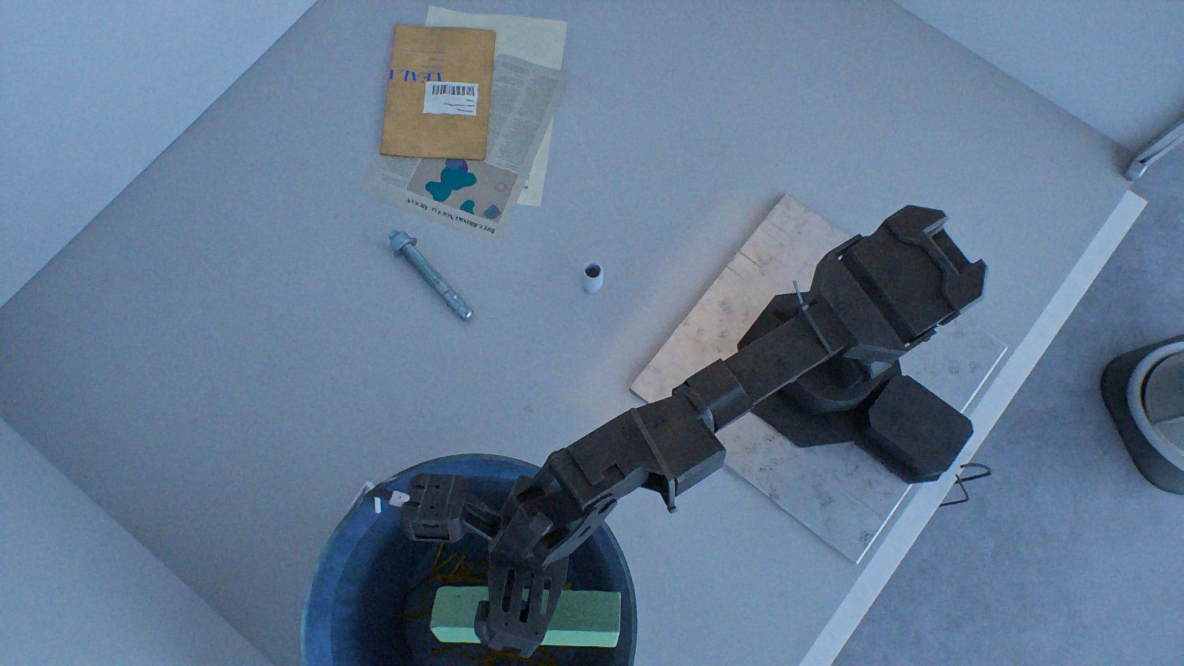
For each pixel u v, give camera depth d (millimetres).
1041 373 2047
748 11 1287
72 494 1062
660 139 1232
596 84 1255
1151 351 2041
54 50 985
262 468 1108
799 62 1265
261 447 1115
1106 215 1201
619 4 1290
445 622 748
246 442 1117
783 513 1094
